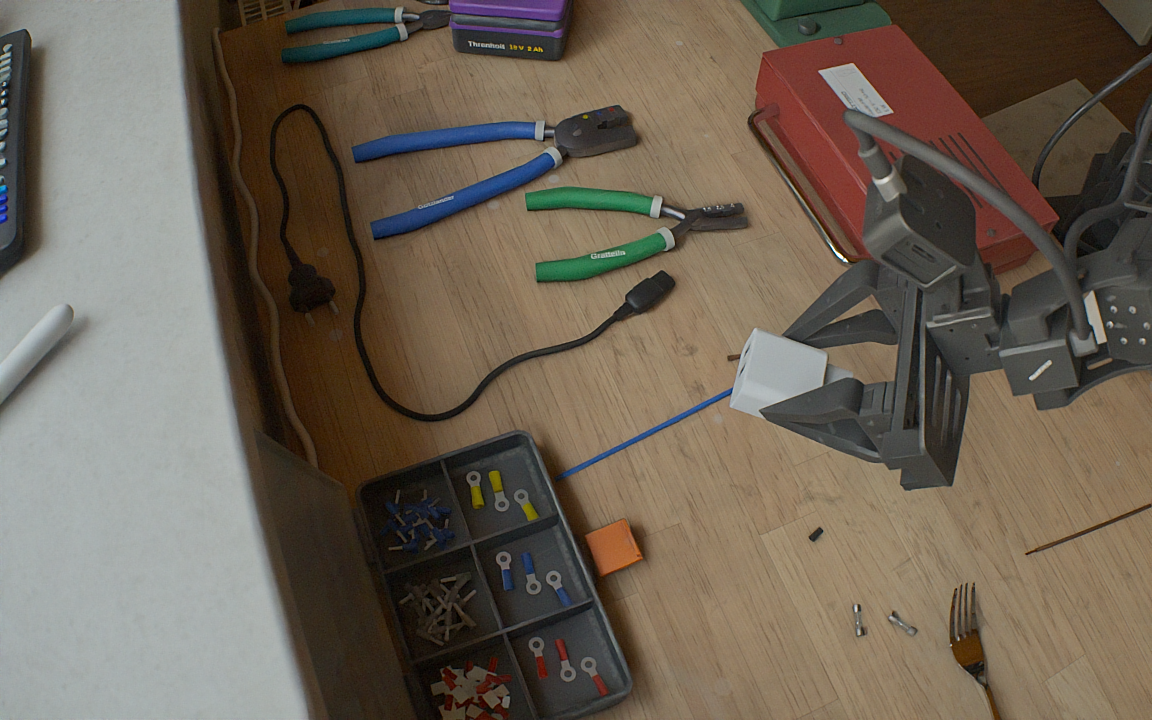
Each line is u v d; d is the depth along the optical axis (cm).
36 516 33.1
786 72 66.0
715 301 61.9
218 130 79.4
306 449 55.1
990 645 48.4
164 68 48.0
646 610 50.3
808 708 46.9
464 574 50.2
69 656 29.9
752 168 68.7
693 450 55.9
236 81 74.7
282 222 65.2
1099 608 49.2
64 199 42.6
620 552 51.1
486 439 53.5
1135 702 45.6
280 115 71.4
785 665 48.4
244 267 72.3
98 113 46.2
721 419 57.0
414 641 48.8
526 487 54.1
